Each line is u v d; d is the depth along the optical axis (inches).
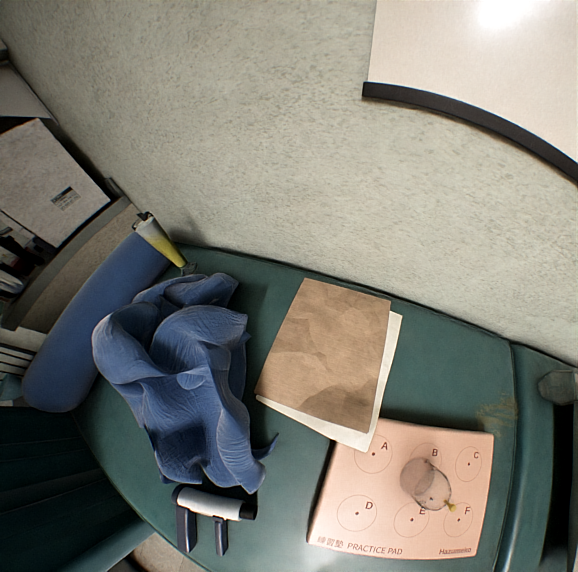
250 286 13.49
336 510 5.98
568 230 4.09
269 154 6.96
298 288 13.45
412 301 14.72
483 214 6.04
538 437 7.43
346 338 11.34
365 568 4.62
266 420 9.00
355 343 11.20
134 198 12.24
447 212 6.89
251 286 13.49
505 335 13.08
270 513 6.27
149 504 5.16
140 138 5.94
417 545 4.75
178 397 7.32
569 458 5.98
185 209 12.55
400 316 12.42
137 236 10.10
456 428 8.66
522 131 2.60
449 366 10.73
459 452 7.18
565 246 4.66
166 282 9.84
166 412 6.40
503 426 8.38
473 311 12.38
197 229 15.20
